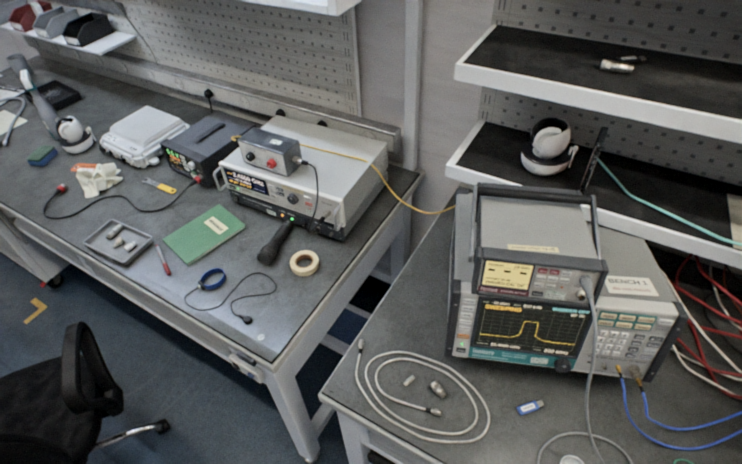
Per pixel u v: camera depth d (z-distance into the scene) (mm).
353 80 1425
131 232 1397
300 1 953
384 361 1047
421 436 918
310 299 1184
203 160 1460
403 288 1193
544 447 889
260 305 1179
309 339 1268
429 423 941
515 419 936
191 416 1838
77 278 2407
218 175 1550
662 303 817
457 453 896
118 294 2313
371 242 1338
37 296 2333
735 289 1130
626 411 861
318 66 1463
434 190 1634
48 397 1469
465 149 1180
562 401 957
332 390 1003
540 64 921
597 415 931
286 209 1346
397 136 1442
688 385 964
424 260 1257
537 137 1025
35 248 2156
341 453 1706
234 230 1367
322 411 1655
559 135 998
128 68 1979
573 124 1143
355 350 1072
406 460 1036
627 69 865
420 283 1201
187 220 1428
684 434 895
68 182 1610
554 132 1004
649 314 805
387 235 1539
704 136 1001
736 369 922
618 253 940
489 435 916
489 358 949
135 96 2046
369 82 1472
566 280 782
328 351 2018
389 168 1557
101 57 2039
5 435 1018
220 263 1291
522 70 907
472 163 1134
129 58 1966
